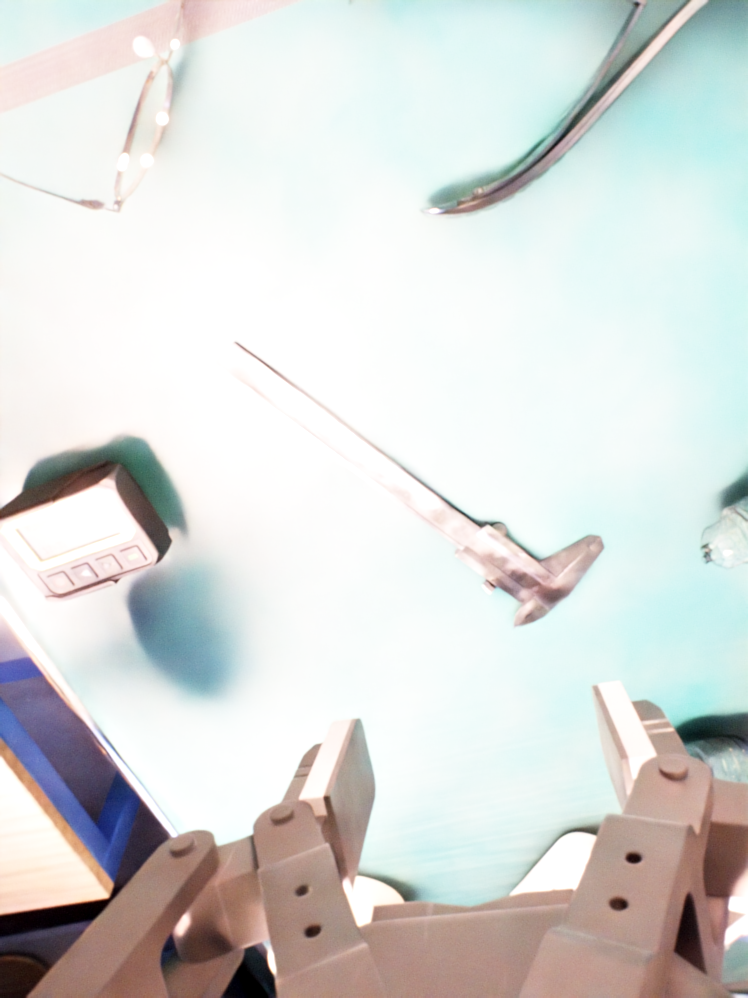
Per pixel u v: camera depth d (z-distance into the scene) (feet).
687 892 0.310
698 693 1.474
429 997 0.286
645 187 0.956
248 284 1.019
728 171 0.947
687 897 0.319
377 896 1.788
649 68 0.883
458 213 0.928
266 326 1.052
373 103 0.900
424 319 1.049
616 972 0.247
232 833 1.708
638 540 1.266
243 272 1.010
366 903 1.757
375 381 1.100
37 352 1.068
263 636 1.376
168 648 1.389
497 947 0.304
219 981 0.406
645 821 0.336
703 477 1.199
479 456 1.172
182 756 1.558
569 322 1.054
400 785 1.620
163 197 0.956
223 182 0.947
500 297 1.033
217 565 1.284
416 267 1.009
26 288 1.018
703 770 0.392
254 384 1.093
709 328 1.061
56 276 1.009
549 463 1.181
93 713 1.499
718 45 0.871
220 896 0.412
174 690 1.450
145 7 0.844
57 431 1.138
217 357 1.076
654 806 0.370
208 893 0.410
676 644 1.400
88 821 2.405
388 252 0.997
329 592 1.320
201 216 0.969
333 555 1.275
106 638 1.373
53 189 0.949
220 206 0.963
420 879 1.821
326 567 1.289
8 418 1.125
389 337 1.063
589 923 0.282
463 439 1.155
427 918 0.331
